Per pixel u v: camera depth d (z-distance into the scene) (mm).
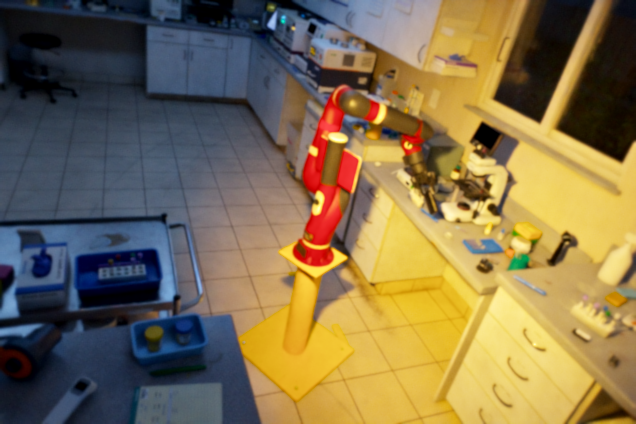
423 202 2525
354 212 3131
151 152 4280
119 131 4553
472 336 2166
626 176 2018
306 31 4187
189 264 2984
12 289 1383
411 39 2932
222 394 1156
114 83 5740
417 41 2873
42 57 4808
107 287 1412
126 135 4502
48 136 4184
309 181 2139
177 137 4679
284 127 4617
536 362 1759
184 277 2867
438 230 2346
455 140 2988
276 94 4651
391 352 2634
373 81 3992
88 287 1384
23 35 4644
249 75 5625
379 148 3004
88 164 3873
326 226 2060
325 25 3933
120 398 1096
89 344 1213
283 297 2872
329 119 2082
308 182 2145
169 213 3454
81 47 5416
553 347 1685
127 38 5533
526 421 1813
